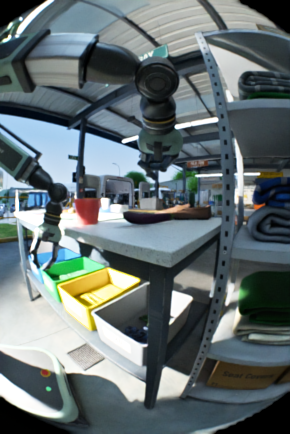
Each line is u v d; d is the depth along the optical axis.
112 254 0.413
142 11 1.166
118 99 3.699
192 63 2.371
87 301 0.810
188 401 0.386
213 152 9.428
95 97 4.123
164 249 0.293
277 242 0.360
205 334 0.392
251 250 0.331
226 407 0.250
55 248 0.462
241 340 0.393
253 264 2.179
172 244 0.328
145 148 0.306
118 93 3.664
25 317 0.975
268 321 0.344
